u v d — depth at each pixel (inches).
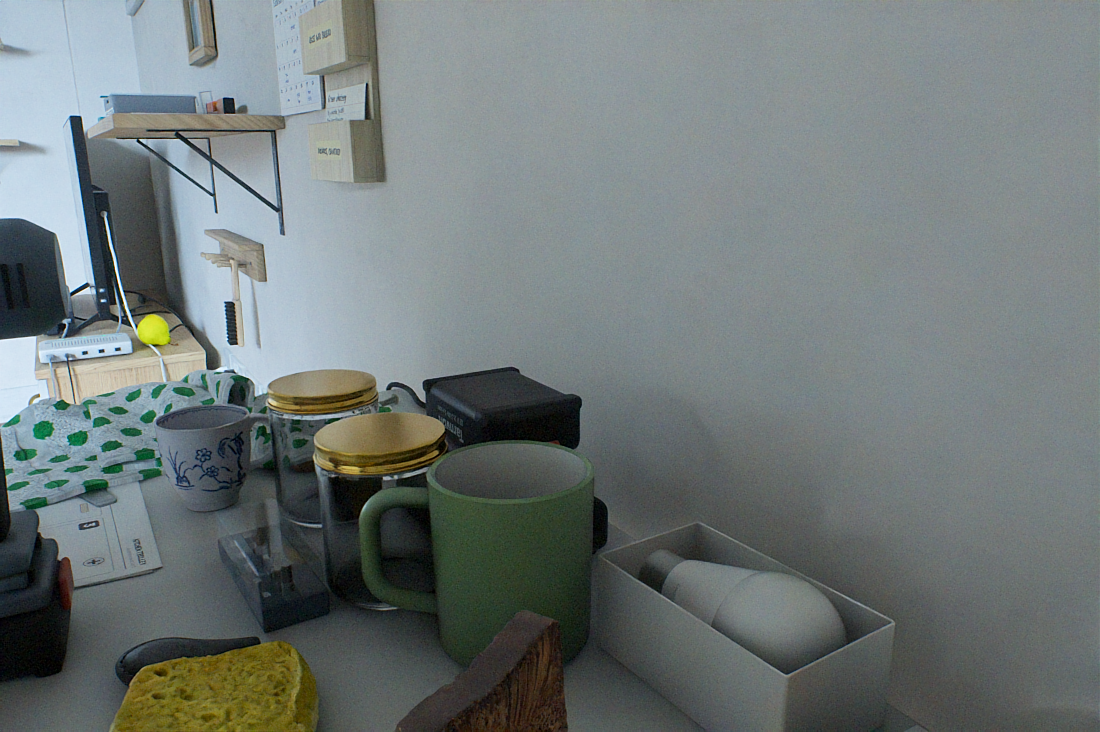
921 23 13.91
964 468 14.37
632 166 21.31
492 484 17.54
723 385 19.46
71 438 27.23
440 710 10.41
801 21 16.05
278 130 52.51
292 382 21.95
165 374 82.08
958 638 14.94
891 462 15.66
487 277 29.51
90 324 90.81
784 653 13.17
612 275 22.77
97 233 85.88
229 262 66.04
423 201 33.63
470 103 28.77
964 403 14.20
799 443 17.63
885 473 15.82
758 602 13.66
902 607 15.91
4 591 15.21
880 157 14.95
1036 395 13.10
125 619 17.67
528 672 11.63
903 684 16.14
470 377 21.39
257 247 60.74
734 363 19.03
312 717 13.78
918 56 14.04
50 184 119.74
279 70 49.13
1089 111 11.88
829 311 16.44
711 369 19.75
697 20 18.52
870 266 15.46
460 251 31.20
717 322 19.34
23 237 14.50
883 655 13.71
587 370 24.58
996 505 13.95
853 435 16.35
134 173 119.29
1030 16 12.39
